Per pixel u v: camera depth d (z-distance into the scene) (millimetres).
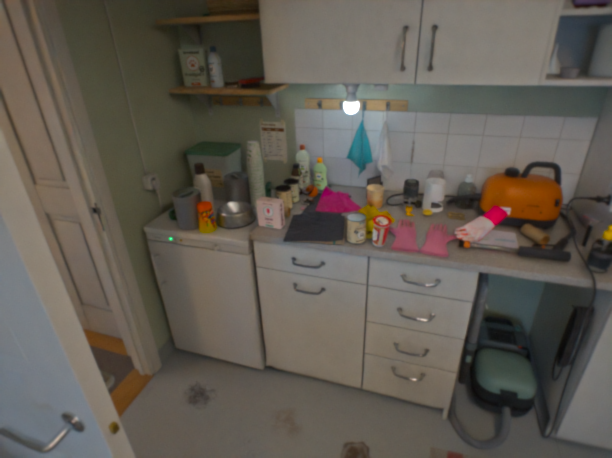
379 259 1435
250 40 1813
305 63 1438
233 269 1691
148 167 1819
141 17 1665
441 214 1651
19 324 584
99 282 2086
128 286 1765
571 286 1572
